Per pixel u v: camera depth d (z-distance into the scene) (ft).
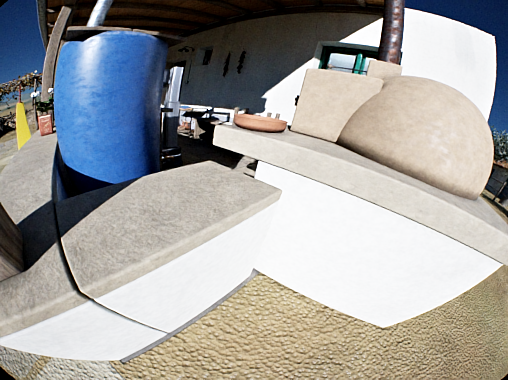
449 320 1.383
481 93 2.406
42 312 0.235
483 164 0.960
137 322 0.849
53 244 0.566
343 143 1.902
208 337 1.521
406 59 3.600
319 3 3.506
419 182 1.226
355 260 1.631
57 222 0.718
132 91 1.454
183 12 4.485
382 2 2.187
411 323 1.620
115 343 0.673
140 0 2.526
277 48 6.050
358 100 1.662
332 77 1.691
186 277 1.078
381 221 1.350
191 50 8.681
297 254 2.080
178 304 1.203
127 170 1.951
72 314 0.375
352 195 1.441
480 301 1.474
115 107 1.415
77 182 1.695
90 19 0.641
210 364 1.117
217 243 1.173
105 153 1.624
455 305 1.689
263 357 1.314
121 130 1.622
